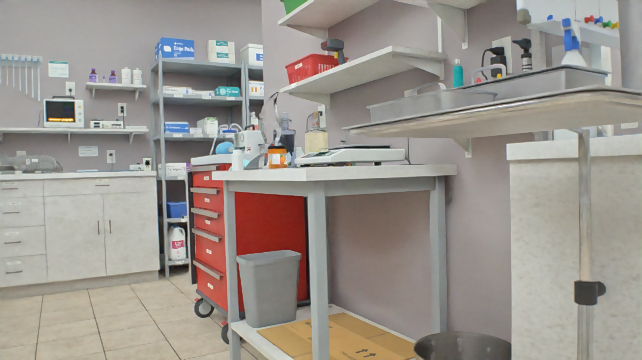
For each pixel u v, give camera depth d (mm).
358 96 2117
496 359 1397
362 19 2069
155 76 4241
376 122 782
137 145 4164
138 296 3301
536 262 1029
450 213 1647
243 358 2149
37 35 3753
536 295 1030
